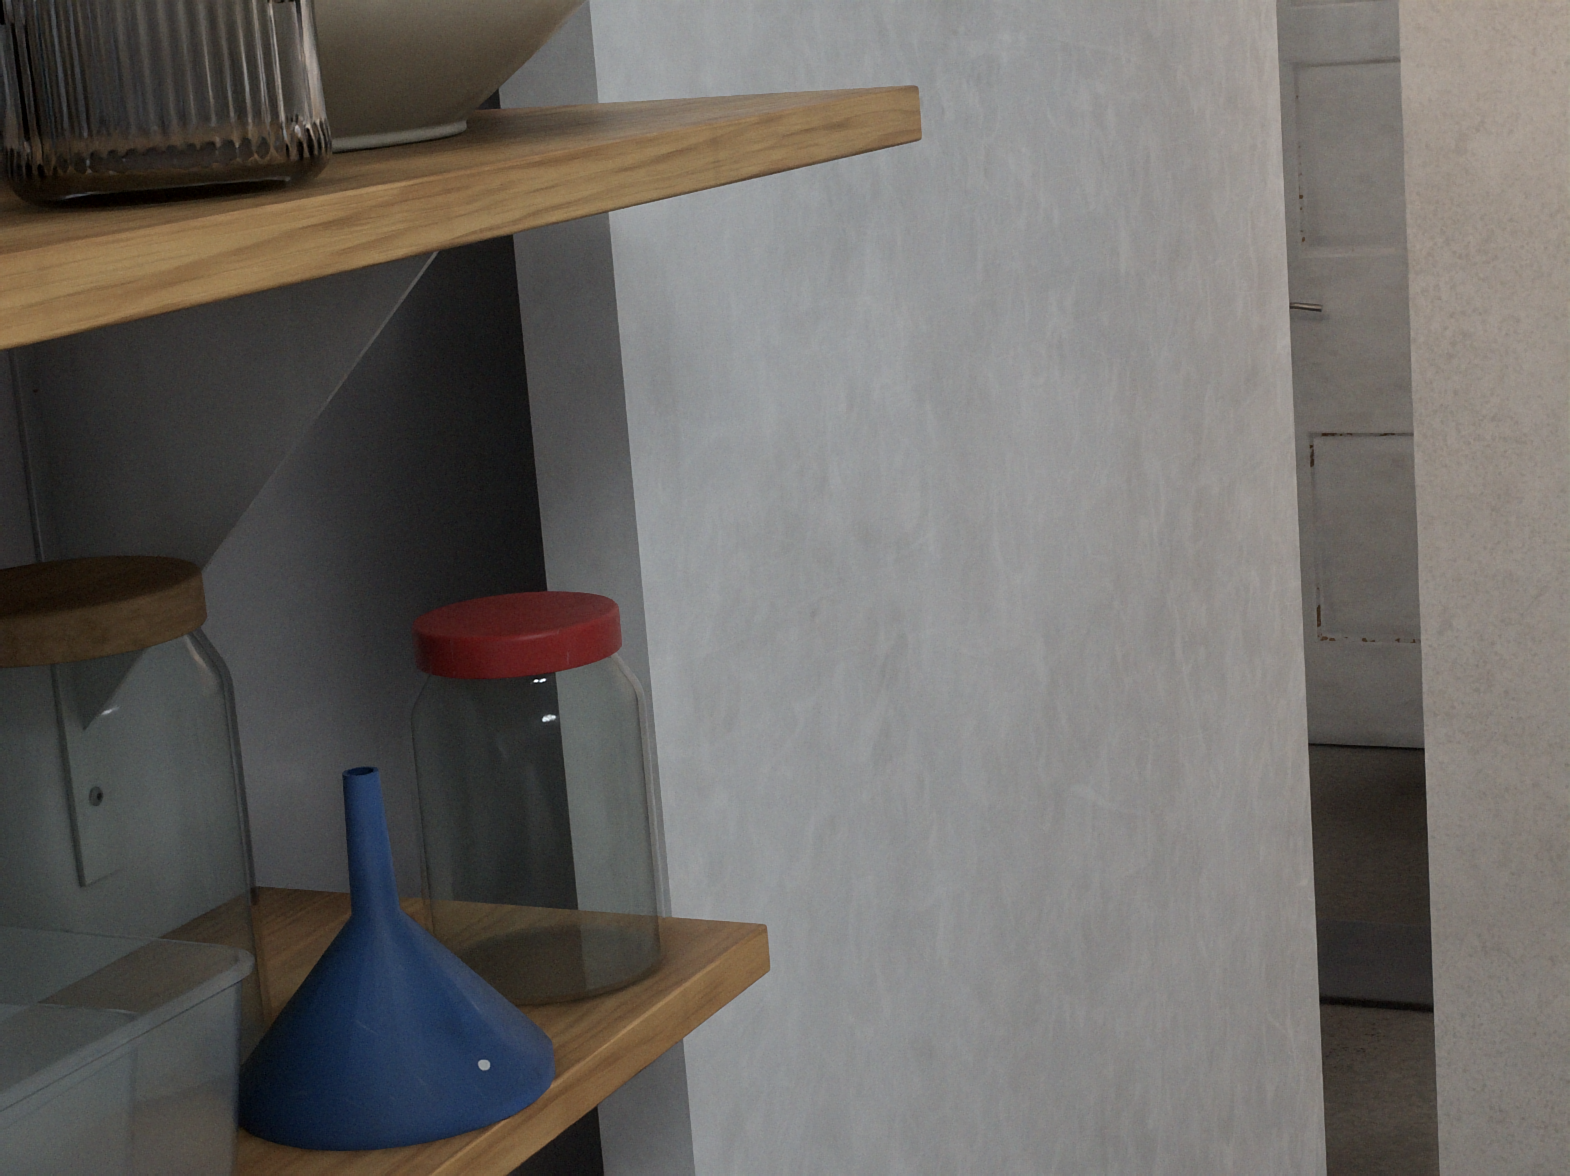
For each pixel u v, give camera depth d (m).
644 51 1.102
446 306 1.266
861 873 1.308
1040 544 1.528
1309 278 6.459
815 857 1.260
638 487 1.102
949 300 1.402
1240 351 1.887
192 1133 0.901
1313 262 6.447
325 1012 0.898
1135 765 1.687
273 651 1.157
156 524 1.016
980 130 1.439
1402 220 6.348
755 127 0.853
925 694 1.378
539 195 0.744
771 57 1.209
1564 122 3.176
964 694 1.427
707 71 1.153
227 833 1.133
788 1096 1.237
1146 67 1.692
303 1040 0.897
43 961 1.037
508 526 1.316
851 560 1.294
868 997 1.317
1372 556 6.539
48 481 1.030
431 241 0.699
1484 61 3.197
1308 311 6.476
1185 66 1.765
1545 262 3.217
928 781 1.383
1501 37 3.184
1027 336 1.506
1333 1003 5.100
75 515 1.030
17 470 1.020
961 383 1.418
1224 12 1.844
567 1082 0.927
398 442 1.235
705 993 1.012
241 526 1.137
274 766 1.159
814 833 1.259
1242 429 1.894
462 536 1.282
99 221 0.633
